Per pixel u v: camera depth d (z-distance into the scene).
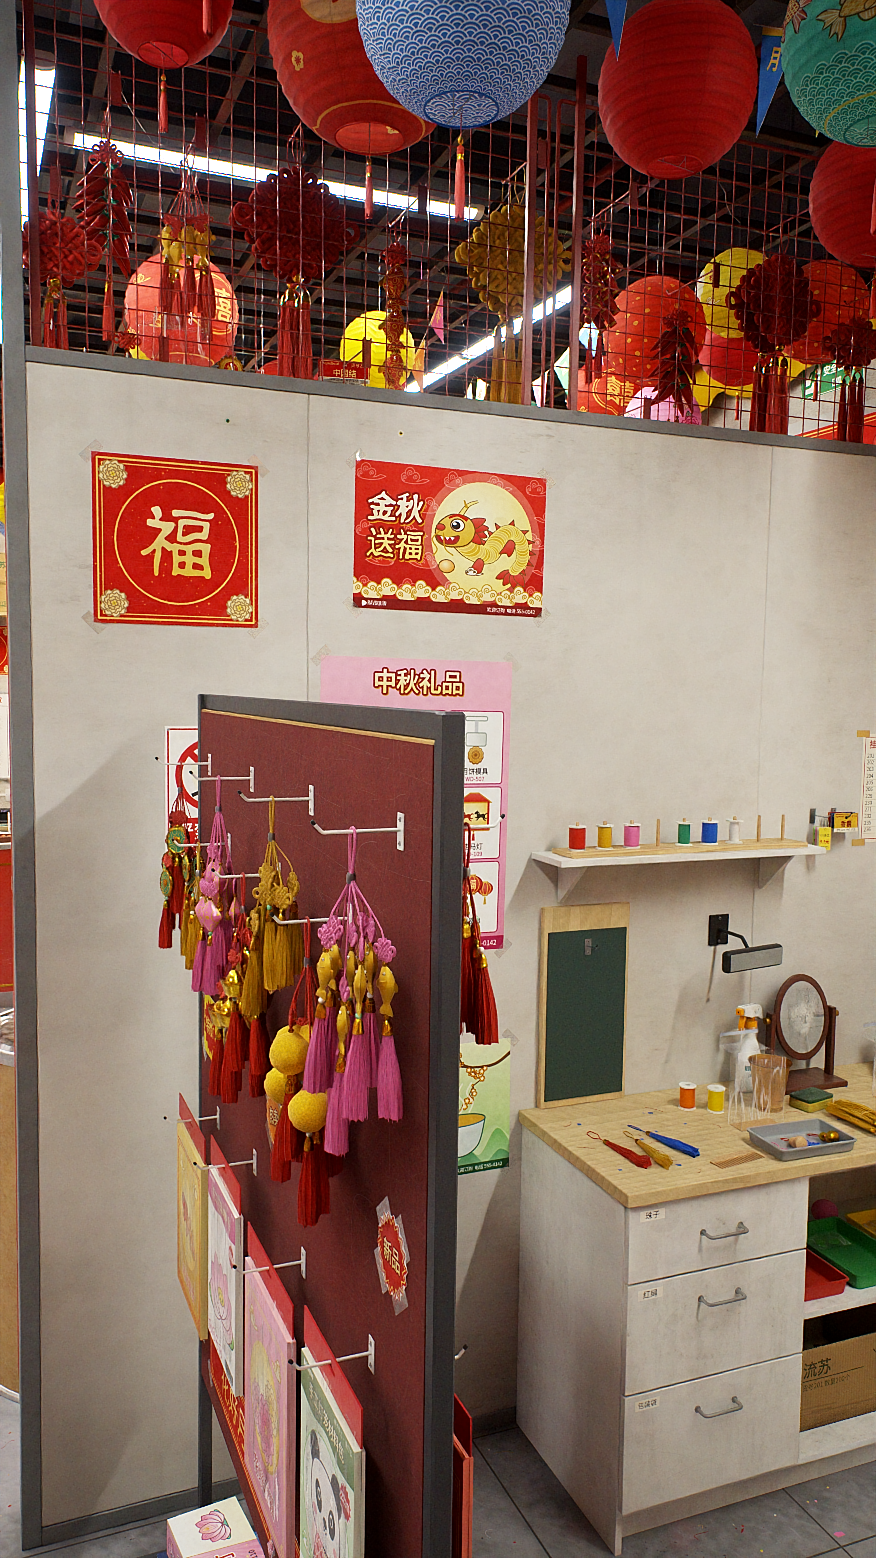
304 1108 1.326
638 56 2.101
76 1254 2.445
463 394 5.881
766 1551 2.487
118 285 7.300
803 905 3.103
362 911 1.366
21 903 2.340
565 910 2.802
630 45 2.115
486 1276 2.830
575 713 2.787
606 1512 2.493
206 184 3.937
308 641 2.520
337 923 1.247
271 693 2.498
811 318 3.198
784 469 2.955
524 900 2.779
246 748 1.901
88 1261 2.456
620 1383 2.432
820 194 2.538
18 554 2.281
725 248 5.057
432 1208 1.175
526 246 2.703
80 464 2.310
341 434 2.507
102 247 2.546
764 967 2.891
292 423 2.465
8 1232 2.935
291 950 1.528
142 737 2.402
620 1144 2.621
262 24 2.609
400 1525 1.286
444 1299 1.179
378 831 1.229
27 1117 2.382
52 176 2.323
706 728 2.935
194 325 3.488
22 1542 2.457
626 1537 2.518
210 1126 2.242
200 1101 2.326
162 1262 2.518
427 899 1.175
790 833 3.065
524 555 2.697
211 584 2.427
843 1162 2.575
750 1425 2.554
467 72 1.565
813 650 3.041
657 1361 2.443
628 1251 2.393
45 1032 2.381
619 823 2.862
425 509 2.594
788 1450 2.602
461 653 2.660
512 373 2.850
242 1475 2.029
